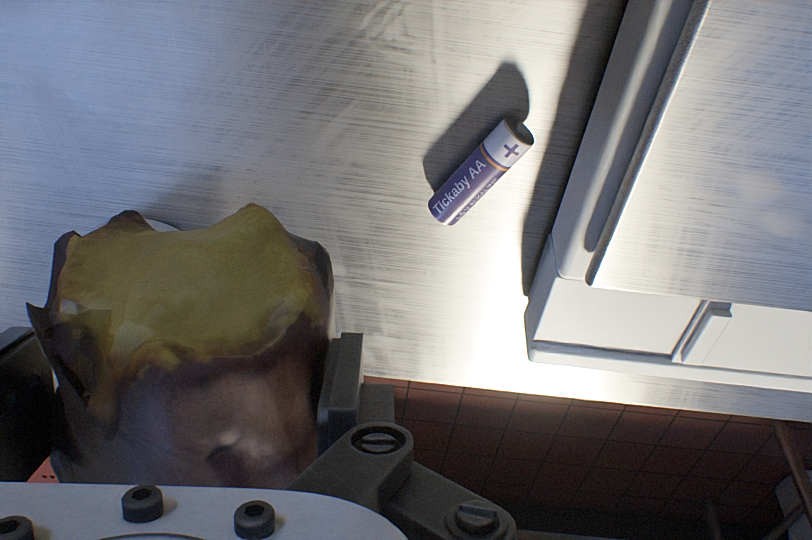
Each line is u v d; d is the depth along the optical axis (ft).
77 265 0.463
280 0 0.750
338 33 0.772
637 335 0.936
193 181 0.926
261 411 0.441
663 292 0.815
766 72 0.619
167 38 0.788
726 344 0.926
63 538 0.243
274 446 0.455
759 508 7.284
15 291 1.099
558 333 0.942
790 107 0.642
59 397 0.496
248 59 0.800
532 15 0.746
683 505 7.313
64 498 0.273
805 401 1.180
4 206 0.976
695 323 0.901
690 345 0.918
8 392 0.454
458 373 1.176
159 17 0.771
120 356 0.422
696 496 7.172
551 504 7.437
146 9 0.765
